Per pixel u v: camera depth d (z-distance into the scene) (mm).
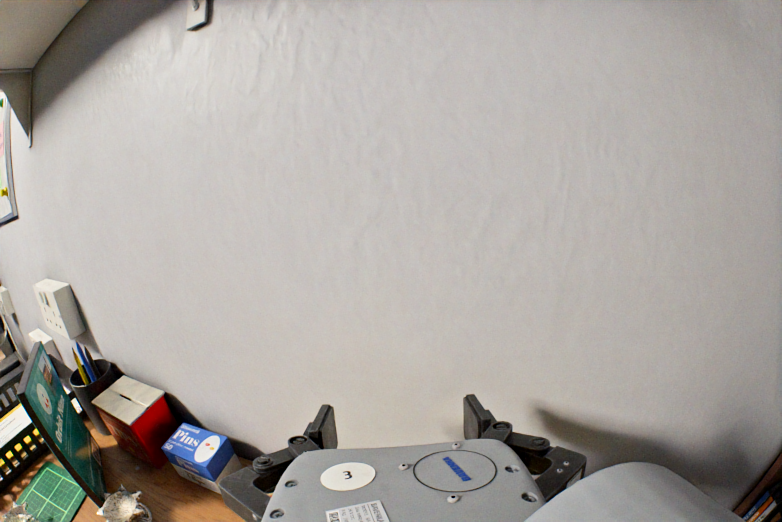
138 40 200
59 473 214
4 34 127
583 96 152
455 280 205
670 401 192
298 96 190
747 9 78
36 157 295
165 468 292
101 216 274
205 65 196
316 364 253
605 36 135
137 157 236
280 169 208
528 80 158
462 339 217
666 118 139
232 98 200
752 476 184
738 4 81
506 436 131
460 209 190
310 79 185
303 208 213
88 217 282
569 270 185
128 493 214
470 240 195
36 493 161
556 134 163
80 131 249
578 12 135
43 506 150
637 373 193
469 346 217
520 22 147
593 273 182
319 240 218
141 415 280
